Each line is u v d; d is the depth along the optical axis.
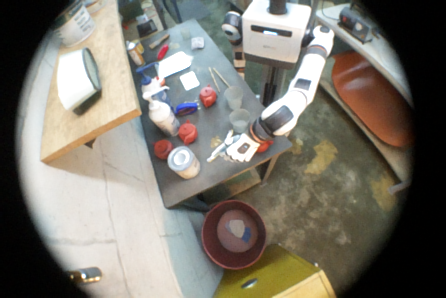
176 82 1.106
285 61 0.859
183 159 0.723
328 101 1.865
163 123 0.811
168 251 0.616
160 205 0.756
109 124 0.293
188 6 3.260
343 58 1.487
